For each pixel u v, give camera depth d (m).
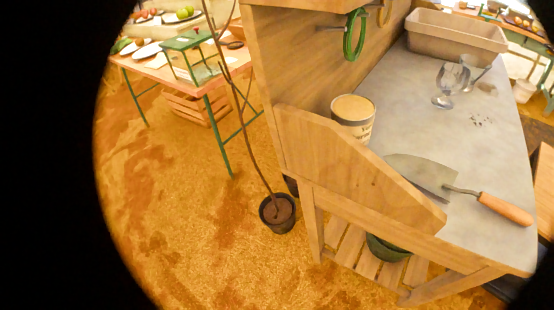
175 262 0.974
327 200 0.481
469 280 0.421
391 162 0.432
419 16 0.972
